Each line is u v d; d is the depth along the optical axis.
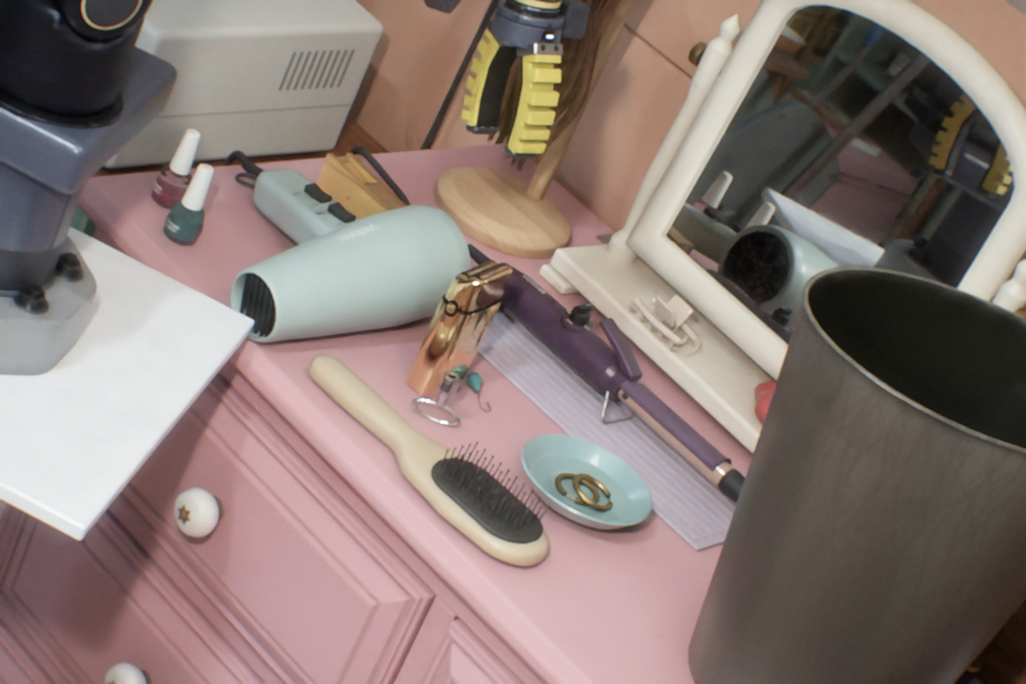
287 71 2.392
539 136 1.891
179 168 2.095
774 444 1.739
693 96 2.217
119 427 1.779
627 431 2.098
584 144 2.444
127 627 2.119
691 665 1.848
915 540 1.697
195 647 2.073
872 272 1.797
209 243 2.089
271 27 2.347
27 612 2.212
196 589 2.082
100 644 2.145
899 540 1.699
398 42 2.591
